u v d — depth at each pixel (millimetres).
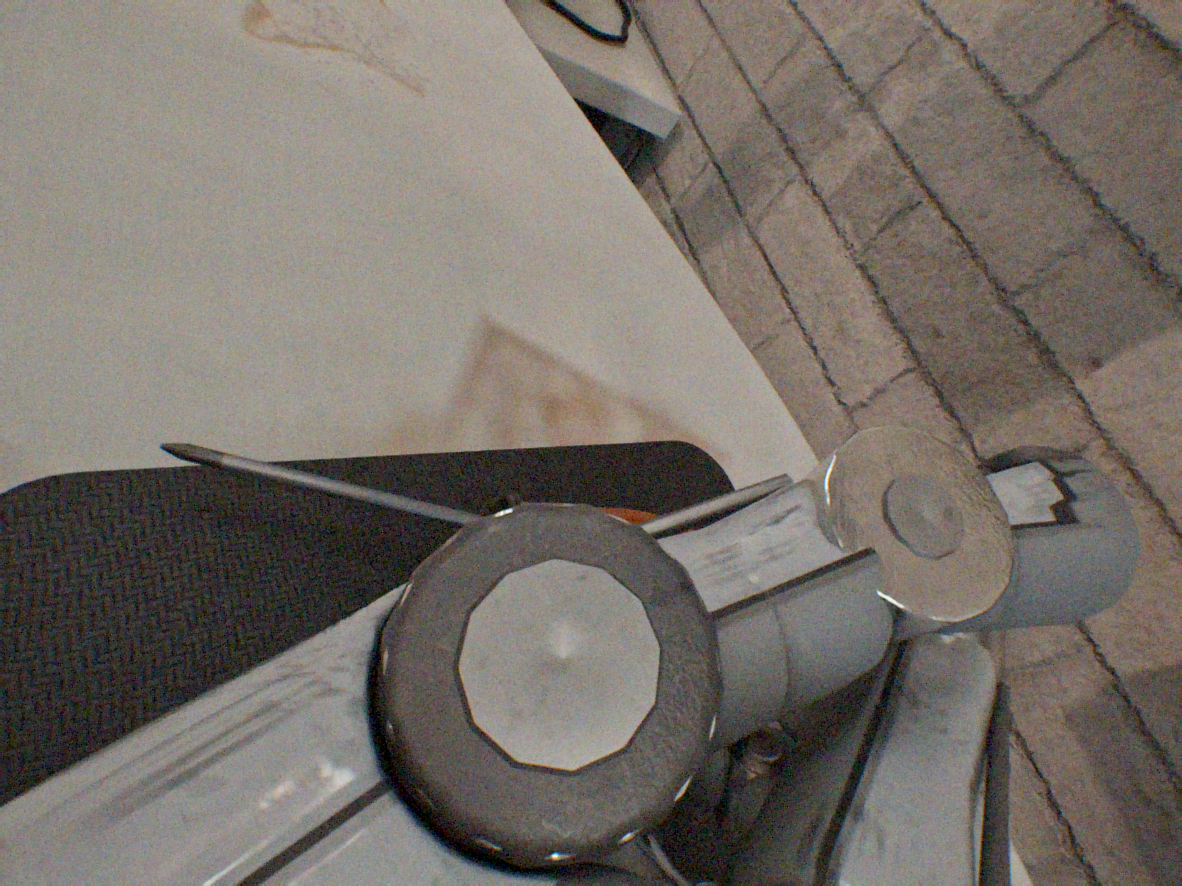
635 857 117
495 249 241
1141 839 358
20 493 120
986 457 432
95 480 128
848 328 520
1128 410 372
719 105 650
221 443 148
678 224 691
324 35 254
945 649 74
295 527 144
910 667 69
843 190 530
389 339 191
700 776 127
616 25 695
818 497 56
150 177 175
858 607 51
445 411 188
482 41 325
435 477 171
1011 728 413
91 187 164
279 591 135
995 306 432
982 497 59
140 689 114
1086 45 396
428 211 232
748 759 122
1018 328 420
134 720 112
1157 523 359
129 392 143
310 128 221
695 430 250
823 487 56
